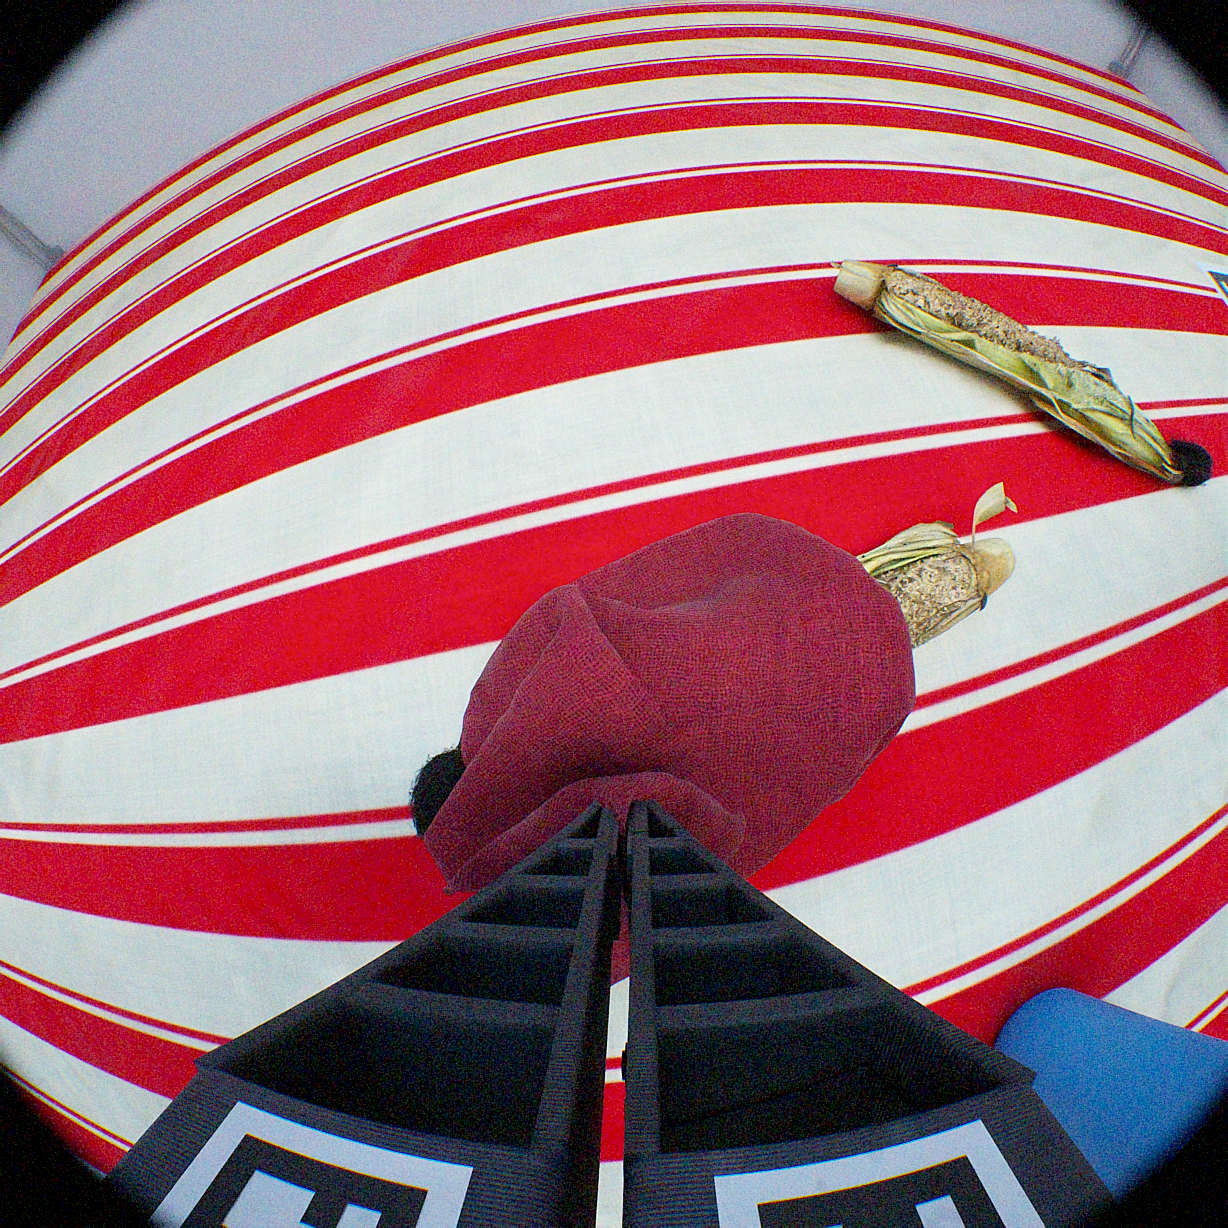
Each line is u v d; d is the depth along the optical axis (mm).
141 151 328
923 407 194
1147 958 123
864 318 208
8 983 147
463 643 183
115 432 241
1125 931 129
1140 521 172
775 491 189
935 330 187
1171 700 151
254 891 163
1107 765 149
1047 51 339
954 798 155
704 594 172
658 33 323
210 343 248
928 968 139
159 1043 143
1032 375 176
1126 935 129
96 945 157
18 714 196
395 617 188
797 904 151
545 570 188
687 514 189
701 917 60
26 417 274
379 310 234
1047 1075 91
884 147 249
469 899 55
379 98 328
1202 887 126
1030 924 138
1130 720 152
